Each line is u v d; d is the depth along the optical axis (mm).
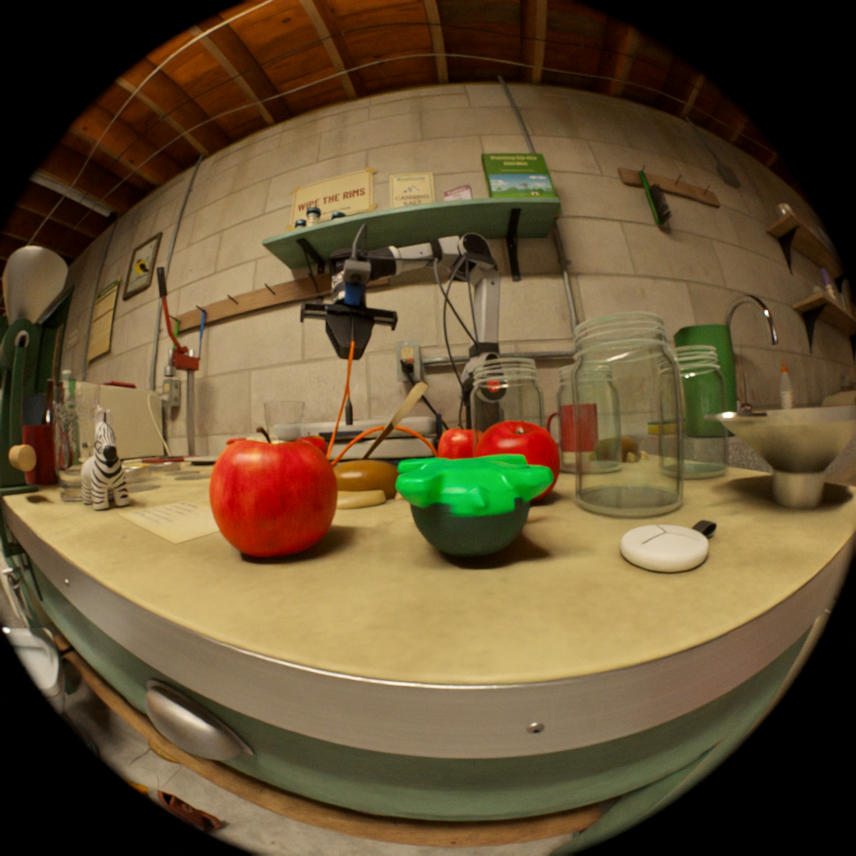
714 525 106
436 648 74
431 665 67
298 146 906
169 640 74
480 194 794
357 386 851
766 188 533
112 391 719
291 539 133
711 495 167
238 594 100
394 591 109
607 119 704
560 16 358
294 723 66
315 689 65
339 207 864
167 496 279
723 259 651
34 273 169
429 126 821
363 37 626
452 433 398
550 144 752
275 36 504
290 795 290
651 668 50
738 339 653
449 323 810
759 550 76
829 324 492
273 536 128
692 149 634
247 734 107
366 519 212
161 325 998
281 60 674
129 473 403
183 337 970
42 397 695
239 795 247
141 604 80
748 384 647
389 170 842
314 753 100
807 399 571
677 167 663
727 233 638
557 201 596
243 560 134
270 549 130
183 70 479
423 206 649
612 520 162
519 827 203
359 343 410
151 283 1021
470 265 578
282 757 104
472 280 609
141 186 1170
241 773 315
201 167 1005
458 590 107
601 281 739
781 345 604
